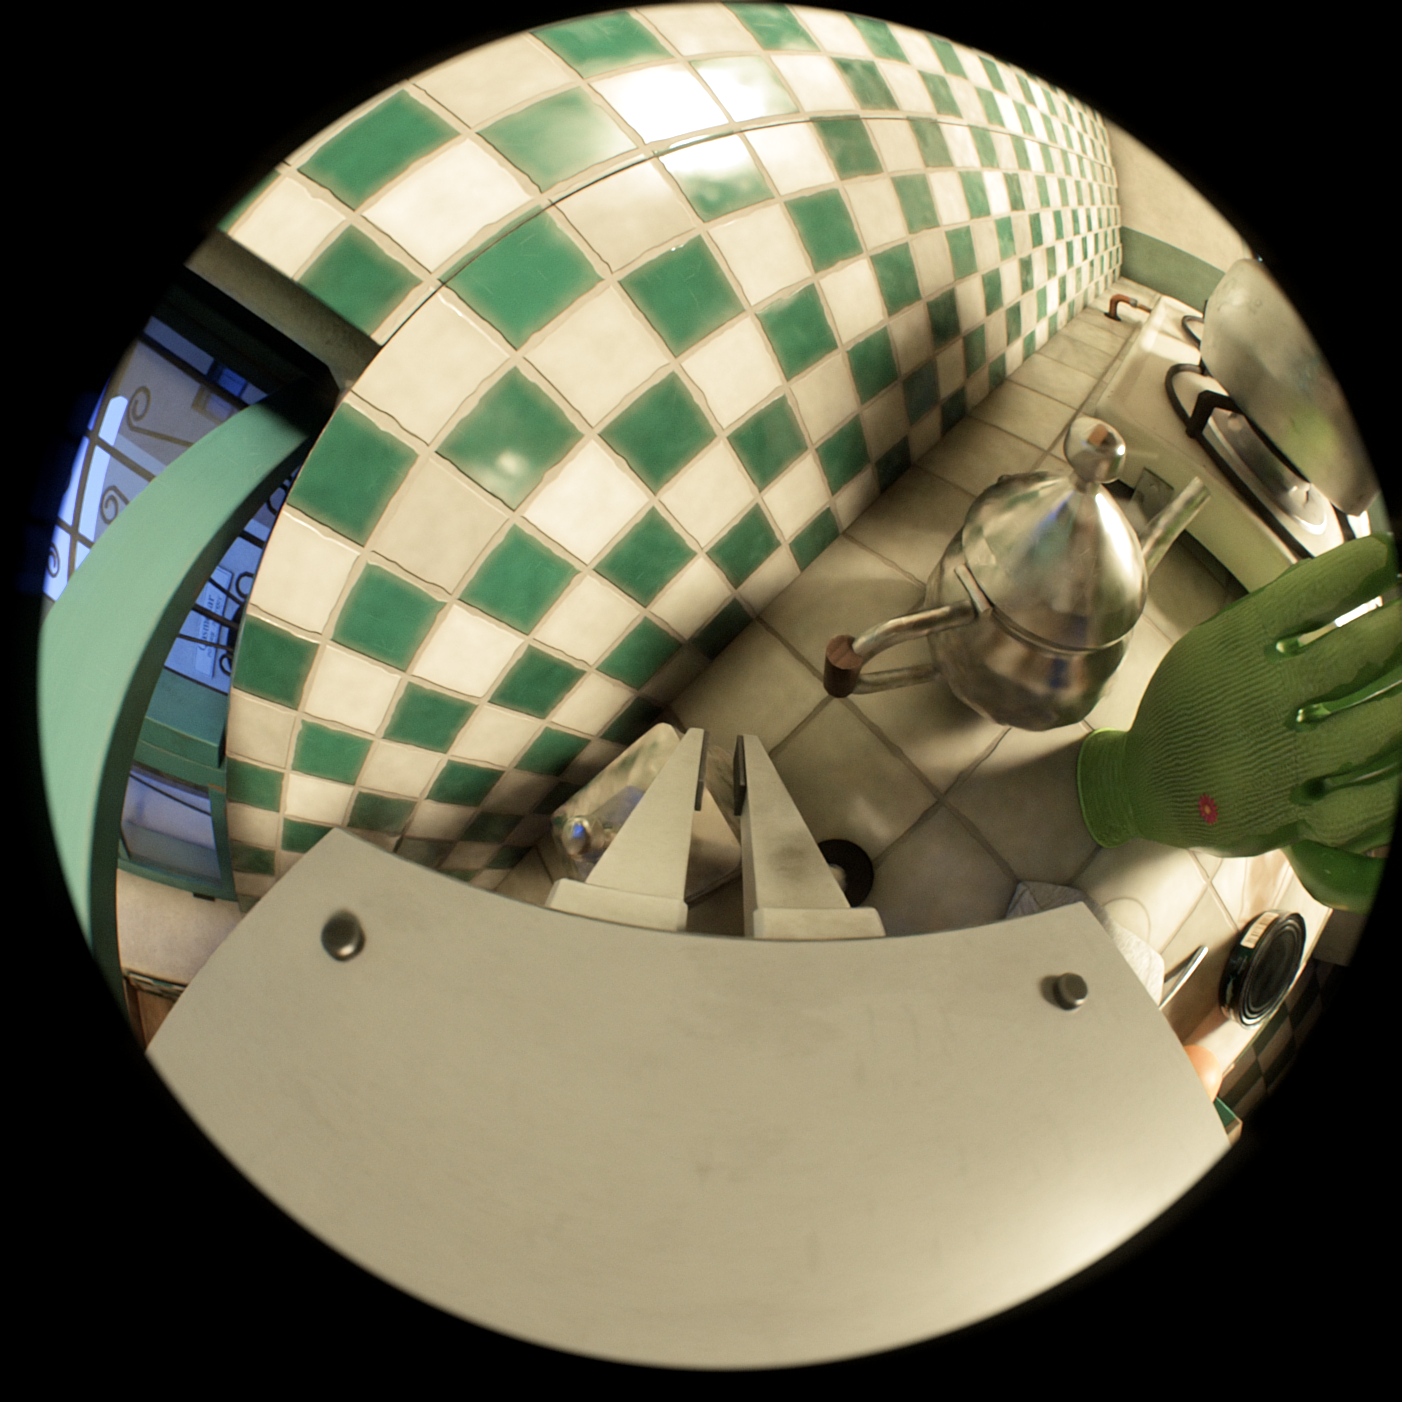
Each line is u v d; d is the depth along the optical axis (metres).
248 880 0.119
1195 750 0.066
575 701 0.246
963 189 0.075
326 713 0.132
